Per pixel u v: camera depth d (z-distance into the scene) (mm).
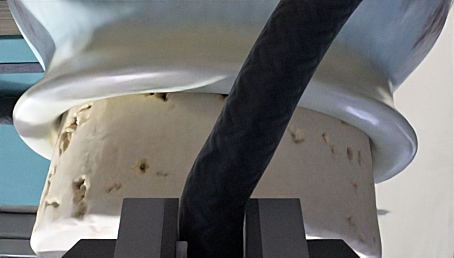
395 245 460
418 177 368
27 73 265
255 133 117
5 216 444
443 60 274
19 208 439
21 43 248
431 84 289
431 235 440
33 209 439
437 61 275
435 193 384
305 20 116
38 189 364
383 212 412
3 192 370
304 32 116
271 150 119
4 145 321
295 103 118
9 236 441
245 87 117
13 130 307
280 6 118
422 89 293
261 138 117
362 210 157
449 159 348
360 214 156
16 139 315
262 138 117
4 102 277
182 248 117
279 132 118
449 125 318
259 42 118
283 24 117
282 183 147
